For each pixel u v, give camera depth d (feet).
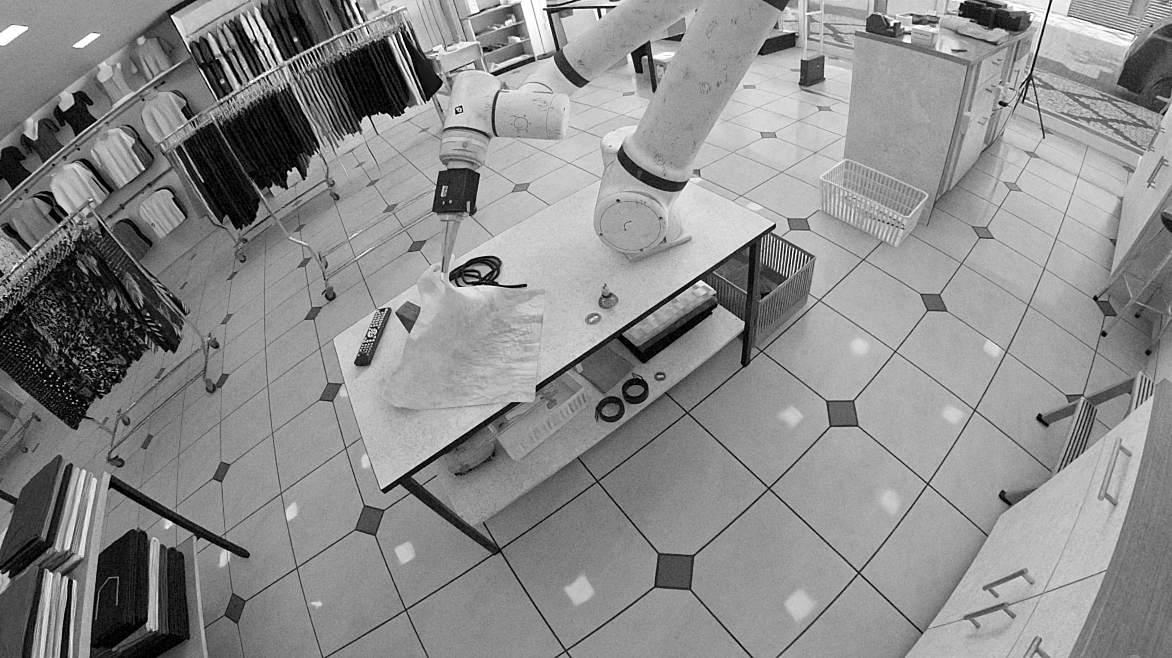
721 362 5.513
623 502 4.602
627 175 2.785
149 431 7.114
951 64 4.386
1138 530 1.092
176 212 12.619
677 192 2.867
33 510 2.146
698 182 8.335
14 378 4.459
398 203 10.612
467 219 9.137
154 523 5.437
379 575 4.467
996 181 6.870
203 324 9.431
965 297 5.253
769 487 4.351
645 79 13.321
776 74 12.119
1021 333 4.615
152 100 9.884
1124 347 3.900
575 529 4.503
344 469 5.551
